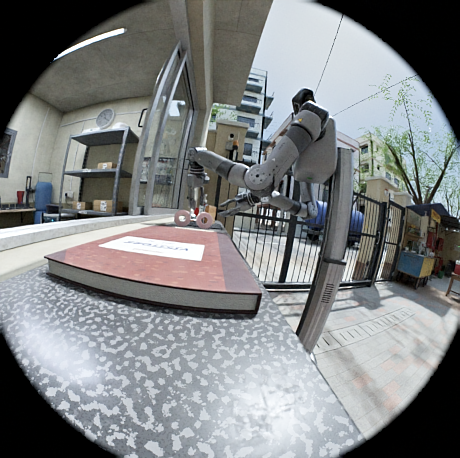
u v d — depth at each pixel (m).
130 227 0.398
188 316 0.103
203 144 1.507
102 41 0.440
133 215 0.582
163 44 0.668
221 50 0.782
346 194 0.557
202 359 0.067
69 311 0.068
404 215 2.509
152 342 0.071
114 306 0.092
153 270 0.125
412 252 2.281
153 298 0.109
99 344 0.056
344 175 0.551
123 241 0.200
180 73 0.577
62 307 0.068
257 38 0.625
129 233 0.260
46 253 0.117
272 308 0.126
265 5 0.326
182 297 0.111
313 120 0.392
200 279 0.124
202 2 0.226
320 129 0.413
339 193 0.568
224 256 0.203
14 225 0.861
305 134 0.414
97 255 0.129
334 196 0.591
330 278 0.596
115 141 1.357
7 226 0.750
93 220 0.310
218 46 0.738
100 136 1.172
